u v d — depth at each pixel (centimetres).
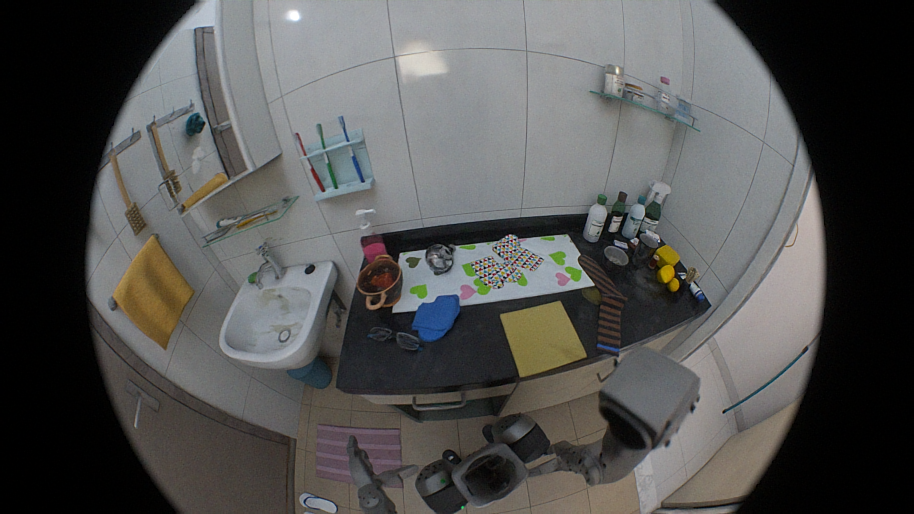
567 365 39.9
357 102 40.6
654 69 30.5
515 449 36.3
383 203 60.9
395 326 50.1
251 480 40.0
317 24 23.4
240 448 45.4
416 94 41.5
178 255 40.6
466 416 93.7
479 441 91.1
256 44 20.5
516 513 60.4
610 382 12.2
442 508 28.9
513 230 69.7
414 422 100.2
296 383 106.0
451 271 60.9
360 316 52.5
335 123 43.1
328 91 37.0
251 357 45.1
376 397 50.4
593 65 34.8
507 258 60.9
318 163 49.0
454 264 62.7
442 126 47.8
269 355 46.1
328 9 21.2
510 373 40.4
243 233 59.0
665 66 28.3
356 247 70.7
